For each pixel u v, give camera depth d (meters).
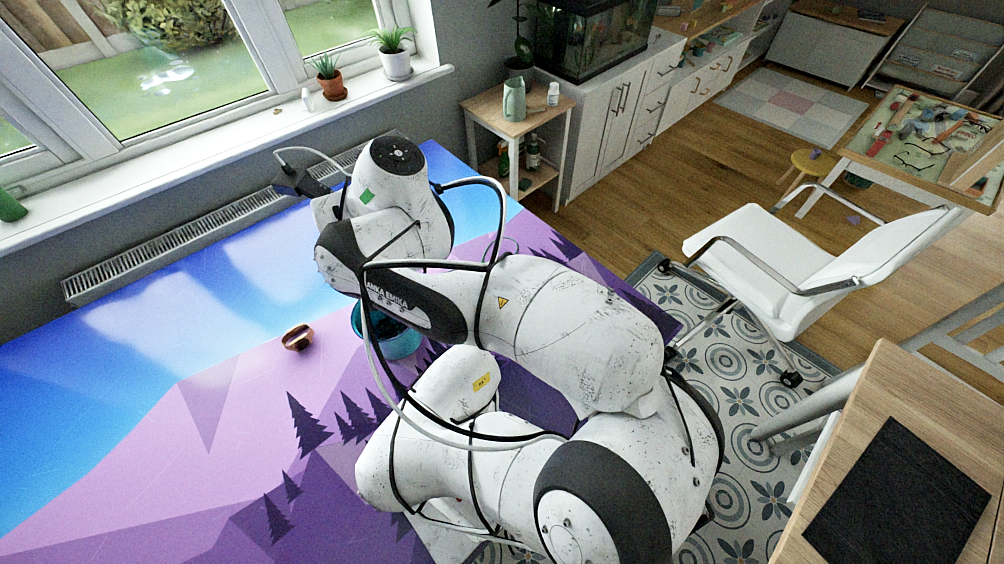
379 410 0.909
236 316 1.065
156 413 0.902
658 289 2.056
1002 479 0.841
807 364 1.796
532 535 0.363
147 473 0.824
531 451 0.401
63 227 1.072
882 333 1.900
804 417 1.312
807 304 1.230
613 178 2.630
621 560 0.234
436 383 0.538
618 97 2.076
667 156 2.787
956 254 2.221
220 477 0.820
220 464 0.835
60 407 0.909
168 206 1.259
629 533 0.235
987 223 2.379
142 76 1.179
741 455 1.552
